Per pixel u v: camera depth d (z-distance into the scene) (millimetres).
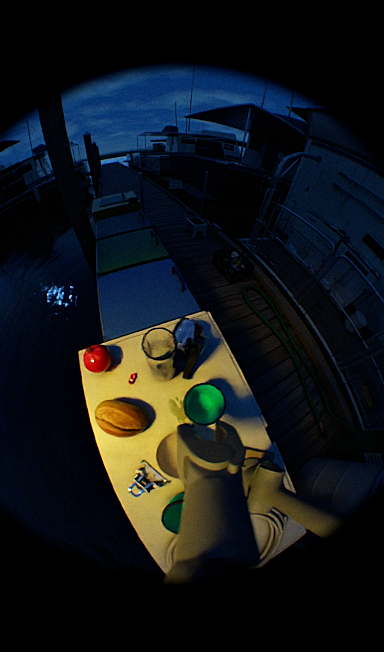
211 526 56
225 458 129
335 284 1641
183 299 750
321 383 1184
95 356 390
